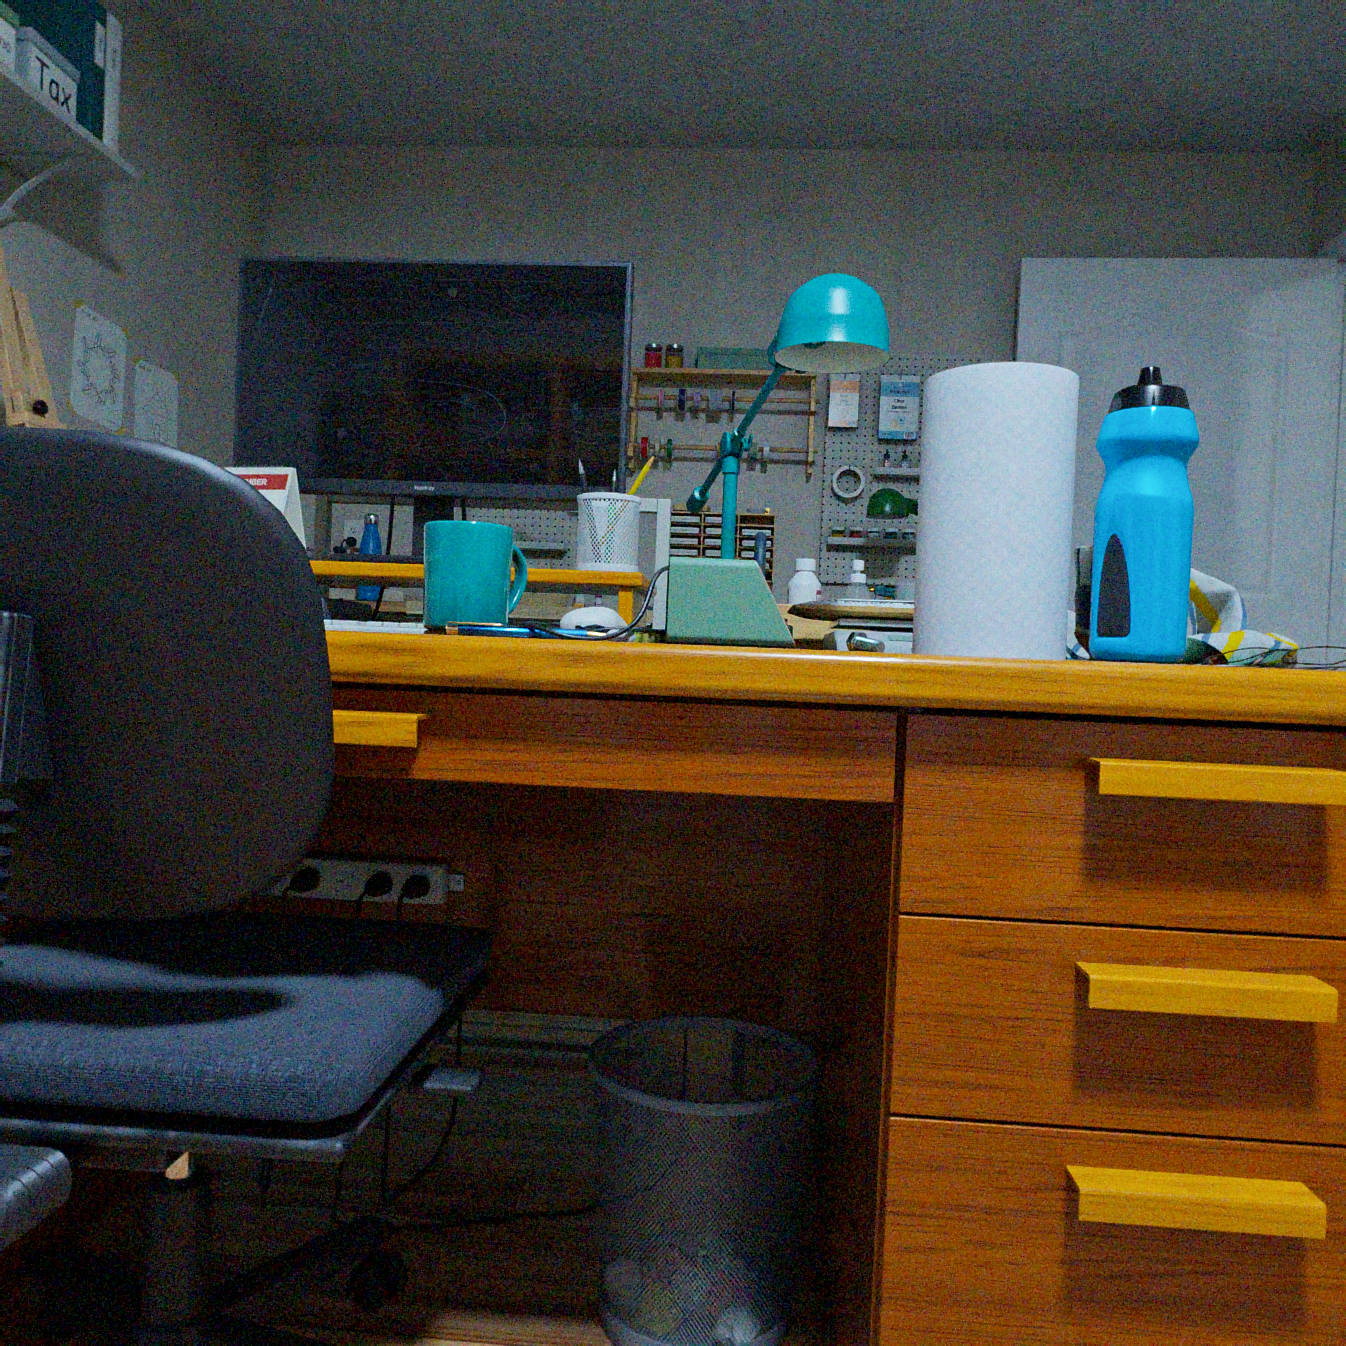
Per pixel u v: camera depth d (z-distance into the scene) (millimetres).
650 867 1469
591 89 3166
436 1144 1548
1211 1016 777
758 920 1459
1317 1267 774
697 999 1467
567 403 1401
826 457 3464
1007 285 3440
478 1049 1923
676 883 1466
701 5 2738
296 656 690
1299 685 744
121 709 674
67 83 2197
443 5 2783
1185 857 777
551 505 1567
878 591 3329
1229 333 3233
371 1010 821
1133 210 3409
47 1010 790
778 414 3497
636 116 3313
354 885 1463
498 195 3551
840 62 2970
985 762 786
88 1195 1287
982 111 3199
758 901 1459
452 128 3438
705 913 1464
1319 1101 773
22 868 708
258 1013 790
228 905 733
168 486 643
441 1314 1152
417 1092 924
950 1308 793
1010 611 820
